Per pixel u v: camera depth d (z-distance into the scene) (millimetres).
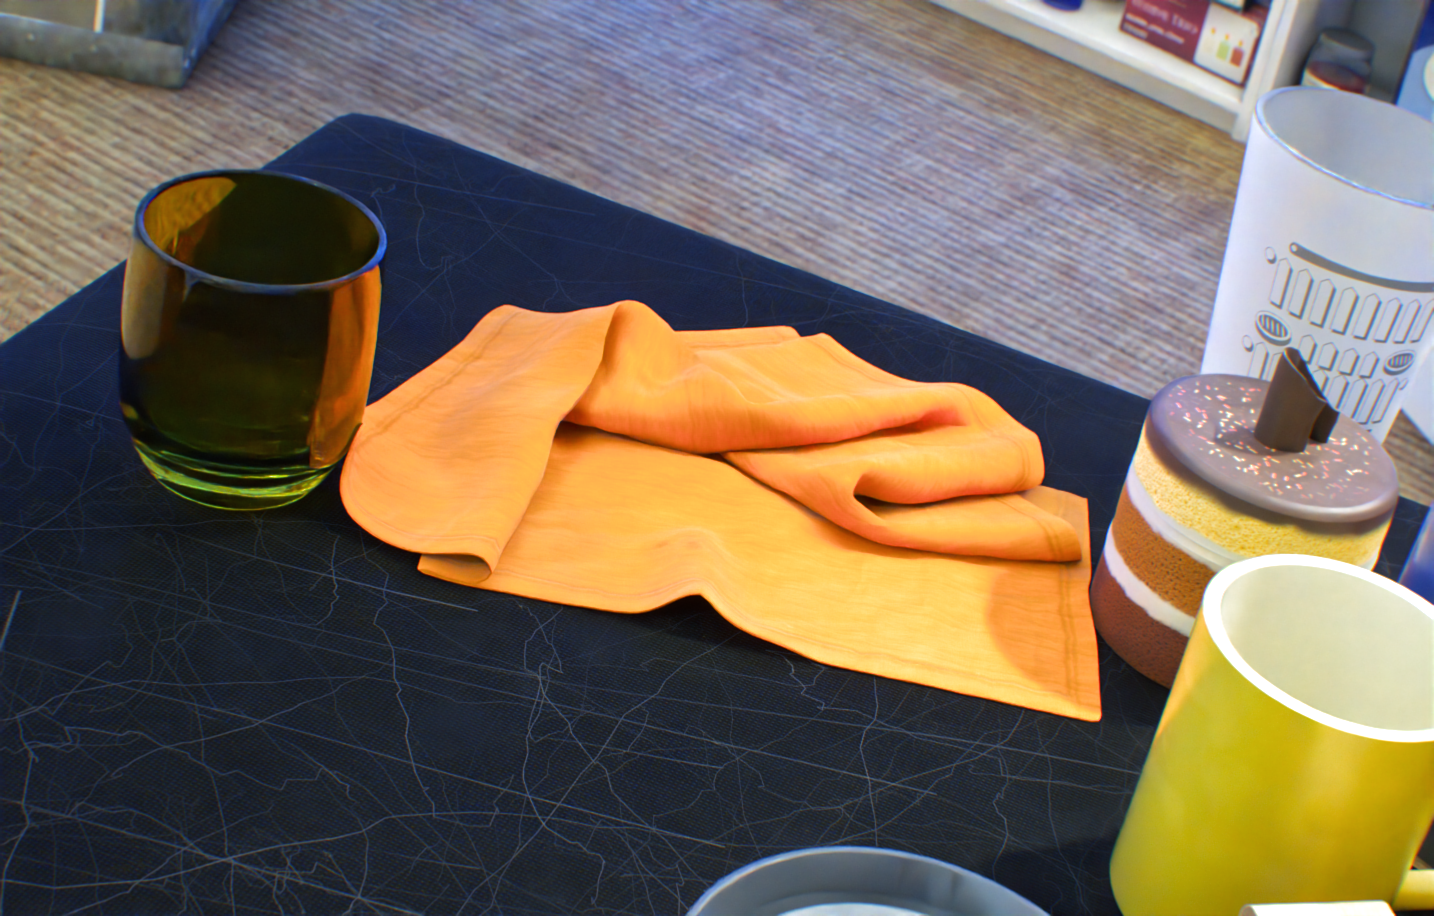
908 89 3152
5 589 703
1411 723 669
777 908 435
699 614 764
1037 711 754
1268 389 762
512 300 908
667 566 769
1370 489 755
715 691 732
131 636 699
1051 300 2715
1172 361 2649
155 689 681
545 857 655
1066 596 808
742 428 821
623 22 3158
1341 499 746
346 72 2868
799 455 836
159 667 690
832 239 2735
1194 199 3040
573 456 822
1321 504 740
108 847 624
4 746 648
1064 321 2678
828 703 738
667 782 692
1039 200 2938
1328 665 685
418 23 3031
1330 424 771
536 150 2783
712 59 3109
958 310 2649
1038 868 690
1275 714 612
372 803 660
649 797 685
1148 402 938
